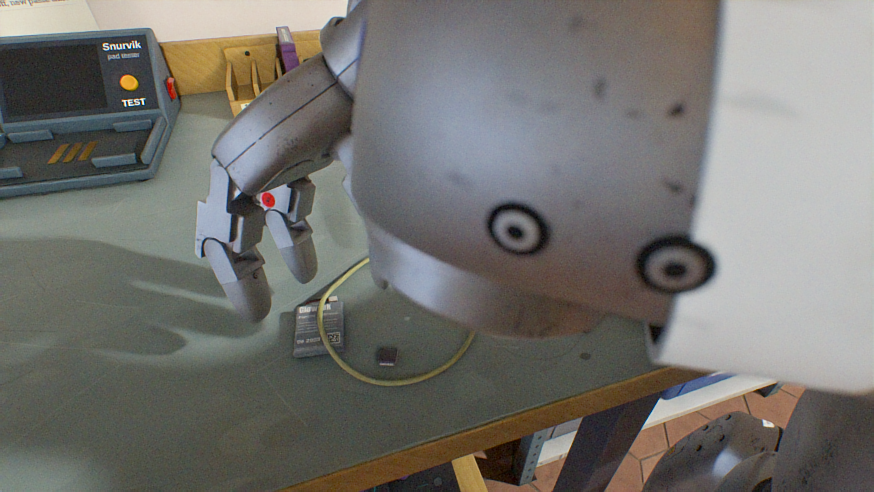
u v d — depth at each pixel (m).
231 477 0.246
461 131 0.054
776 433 0.467
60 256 0.383
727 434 0.480
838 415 0.234
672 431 1.215
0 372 0.295
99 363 0.301
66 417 0.271
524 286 0.066
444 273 0.075
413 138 0.059
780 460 0.297
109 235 0.405
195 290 0.353
